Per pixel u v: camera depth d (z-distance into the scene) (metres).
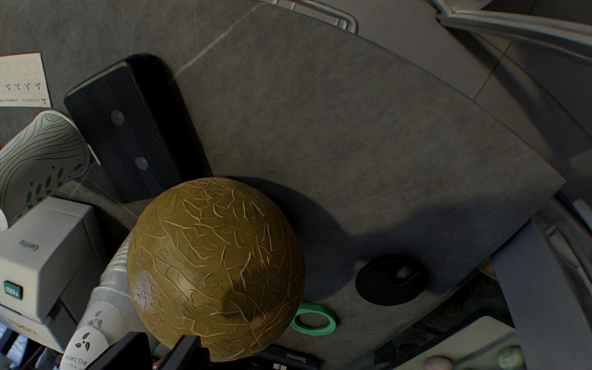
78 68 0.185
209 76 0.180
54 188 0.232
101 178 0.277
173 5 0.143
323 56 0.154
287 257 0.189
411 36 0.660
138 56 0.160
